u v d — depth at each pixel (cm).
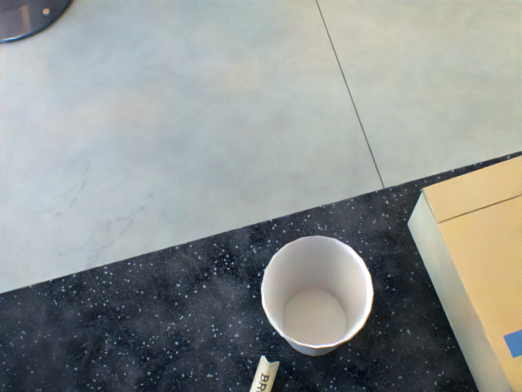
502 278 43.7
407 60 166.4
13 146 164.3
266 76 167.5
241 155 158.6
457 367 48.7
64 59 174.4
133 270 53.7
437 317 50.3
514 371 41.3
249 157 158.2
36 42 177.4
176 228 151.9
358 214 54.3
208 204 153.8
